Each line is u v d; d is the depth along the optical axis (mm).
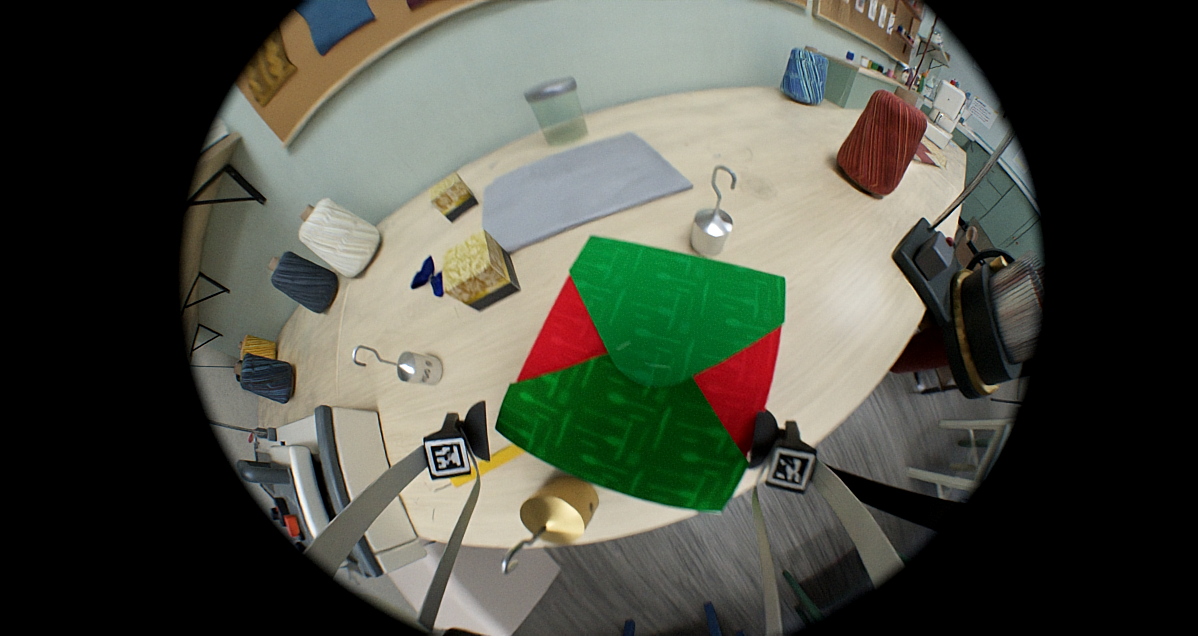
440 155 362
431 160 360
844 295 157
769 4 210
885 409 499
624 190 254
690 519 509
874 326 135
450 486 125
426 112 277
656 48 323
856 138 172
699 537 452
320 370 211
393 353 205
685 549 428
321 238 200
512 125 384
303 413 166
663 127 332
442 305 225
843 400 116
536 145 367
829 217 199
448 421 87
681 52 340
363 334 229
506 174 328
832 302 157
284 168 147
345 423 115
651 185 251
